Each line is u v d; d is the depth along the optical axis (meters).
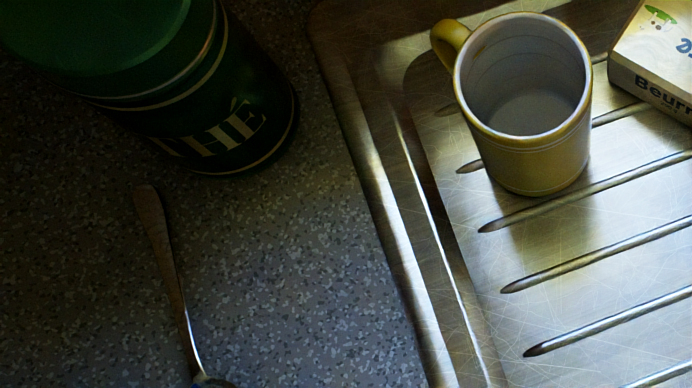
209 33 0.400
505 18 0.429
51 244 0.491
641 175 0.510
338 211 0.499
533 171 0.455
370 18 0.529
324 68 0.518
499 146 0.423
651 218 0.504
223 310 0.482
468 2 0.533
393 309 0.484
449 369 0.472
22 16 0.379
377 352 0.477
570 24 0.538
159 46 0.376
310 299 0.485
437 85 0.525
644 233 0.500
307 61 0.524
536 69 0.483
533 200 0.506
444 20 0.443
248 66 0.442
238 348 0.477
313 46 0.523
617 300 0.491
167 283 0.476
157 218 0.493
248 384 0.472
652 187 0.510
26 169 0.502
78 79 0.376
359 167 0.502
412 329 0.478
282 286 0.486
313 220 0.497
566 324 0.486
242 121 0.454
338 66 0.519
